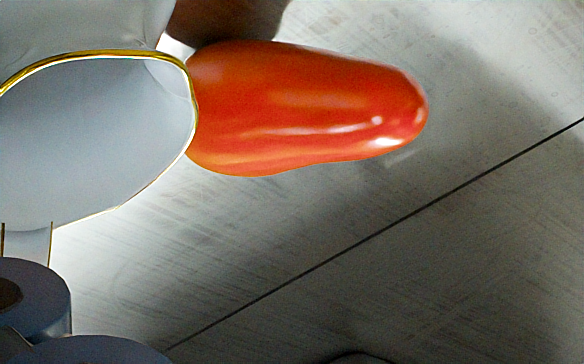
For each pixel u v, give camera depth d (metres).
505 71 0.527
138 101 0.335
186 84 0.305
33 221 0.335
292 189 0.555
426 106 0.405
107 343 0.178
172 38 0.445
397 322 0.709
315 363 0.722
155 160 0.335
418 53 0.497
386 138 0.405
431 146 0.560
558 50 0.526
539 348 0.810
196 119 0.320
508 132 0.570
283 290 0.633
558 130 0.582
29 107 0.354
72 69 0.365
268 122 0.418
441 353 0.767
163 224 0.547
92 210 0.340
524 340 0.790
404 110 0.400
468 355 0.783
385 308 0.688
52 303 0.187
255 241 0.583
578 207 0.655
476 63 0.515
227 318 0.641
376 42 0.483
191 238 0.564
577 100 0.564
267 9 0.447
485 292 0.710
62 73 0.366
